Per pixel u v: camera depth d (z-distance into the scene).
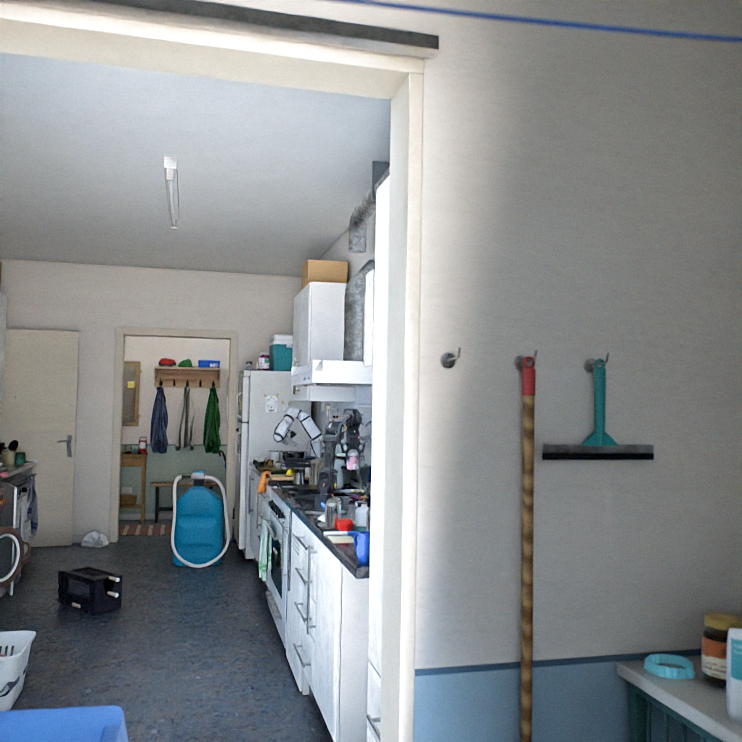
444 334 1.466
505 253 1.505
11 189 4.791
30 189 4.783
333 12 1.436
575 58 1.561
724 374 1.621
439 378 1.460
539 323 1.517
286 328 7.843
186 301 7.601
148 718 3.280
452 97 1.490
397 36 1.397
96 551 6.872
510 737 1.467
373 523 2.324
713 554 1.597
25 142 3.907
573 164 1.551
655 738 1.545
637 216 1.583
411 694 1.421
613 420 1.550
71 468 7.121
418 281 1.457
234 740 3.082
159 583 5.711
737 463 1.620
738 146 1.653
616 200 1.572
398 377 1.485
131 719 3.267
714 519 1.601
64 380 7.127
